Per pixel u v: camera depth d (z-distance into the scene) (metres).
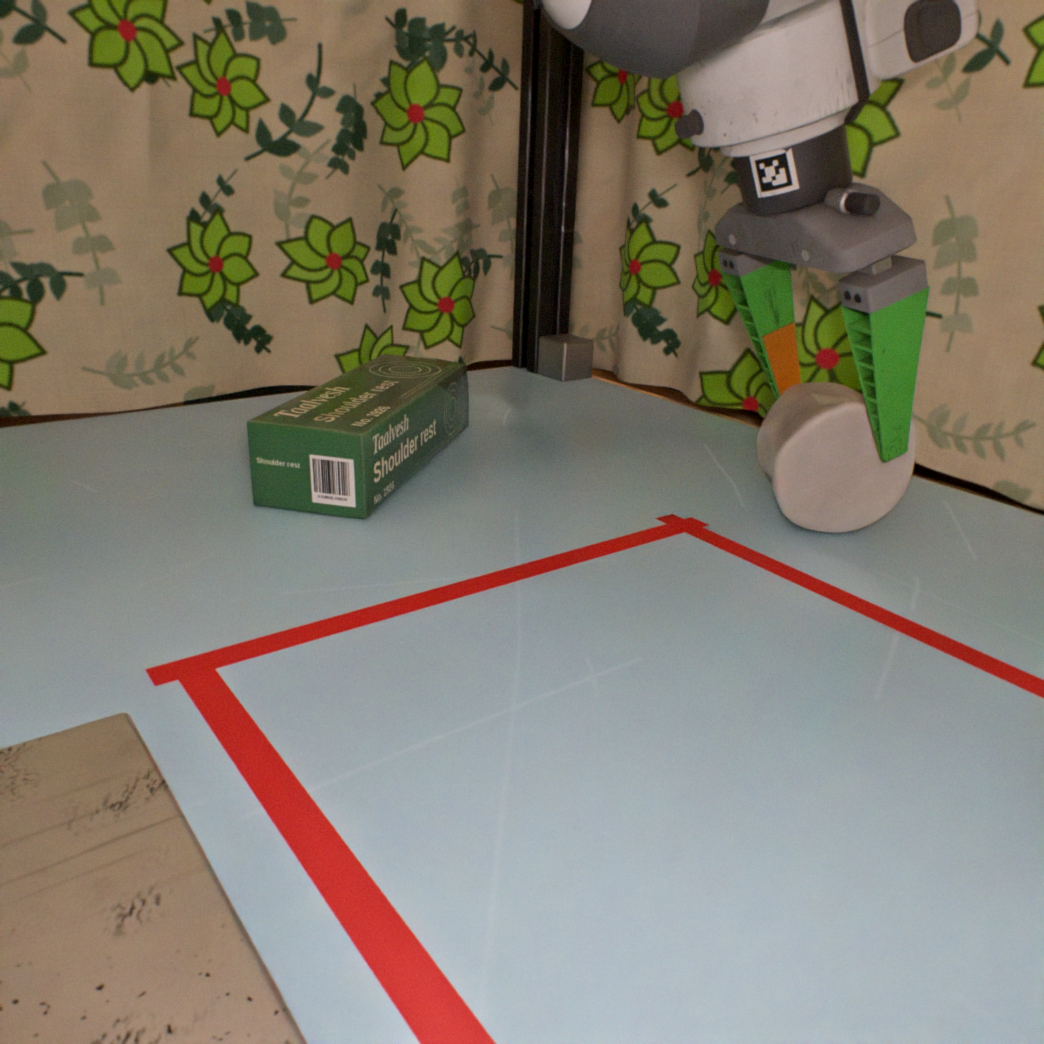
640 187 0.753
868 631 0.382
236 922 0.204
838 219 0.397
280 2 0.653
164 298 0.664
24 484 0.514
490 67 0.782
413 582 0.412
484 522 0.484
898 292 0.393
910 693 0.337
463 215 0.797
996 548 0.474
